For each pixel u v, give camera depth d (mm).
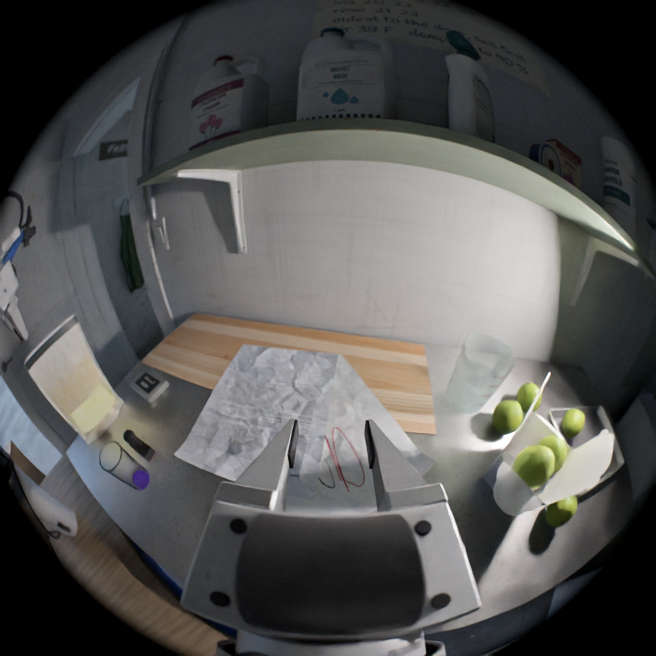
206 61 183
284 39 162
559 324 443
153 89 207
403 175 376
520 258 397
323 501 262
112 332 1164
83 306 839
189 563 141
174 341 558
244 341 570
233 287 630
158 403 376
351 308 590
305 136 208
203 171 316
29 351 358
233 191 438
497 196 338
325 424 376
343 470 306
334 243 500
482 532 188
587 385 392
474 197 359
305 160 381
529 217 333
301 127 187
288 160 370
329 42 119
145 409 356
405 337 603
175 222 532
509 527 177
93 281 912
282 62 223
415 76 214
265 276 588
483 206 363
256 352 533
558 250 341
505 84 137
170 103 272
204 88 175
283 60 218
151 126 301
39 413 379
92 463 205
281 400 416
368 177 395
